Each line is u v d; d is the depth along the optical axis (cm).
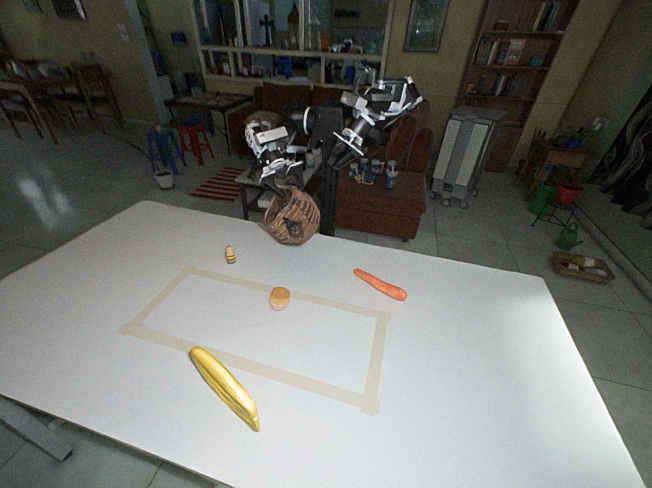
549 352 77.4
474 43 330.3
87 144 424.0
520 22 317.0
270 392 66.5
